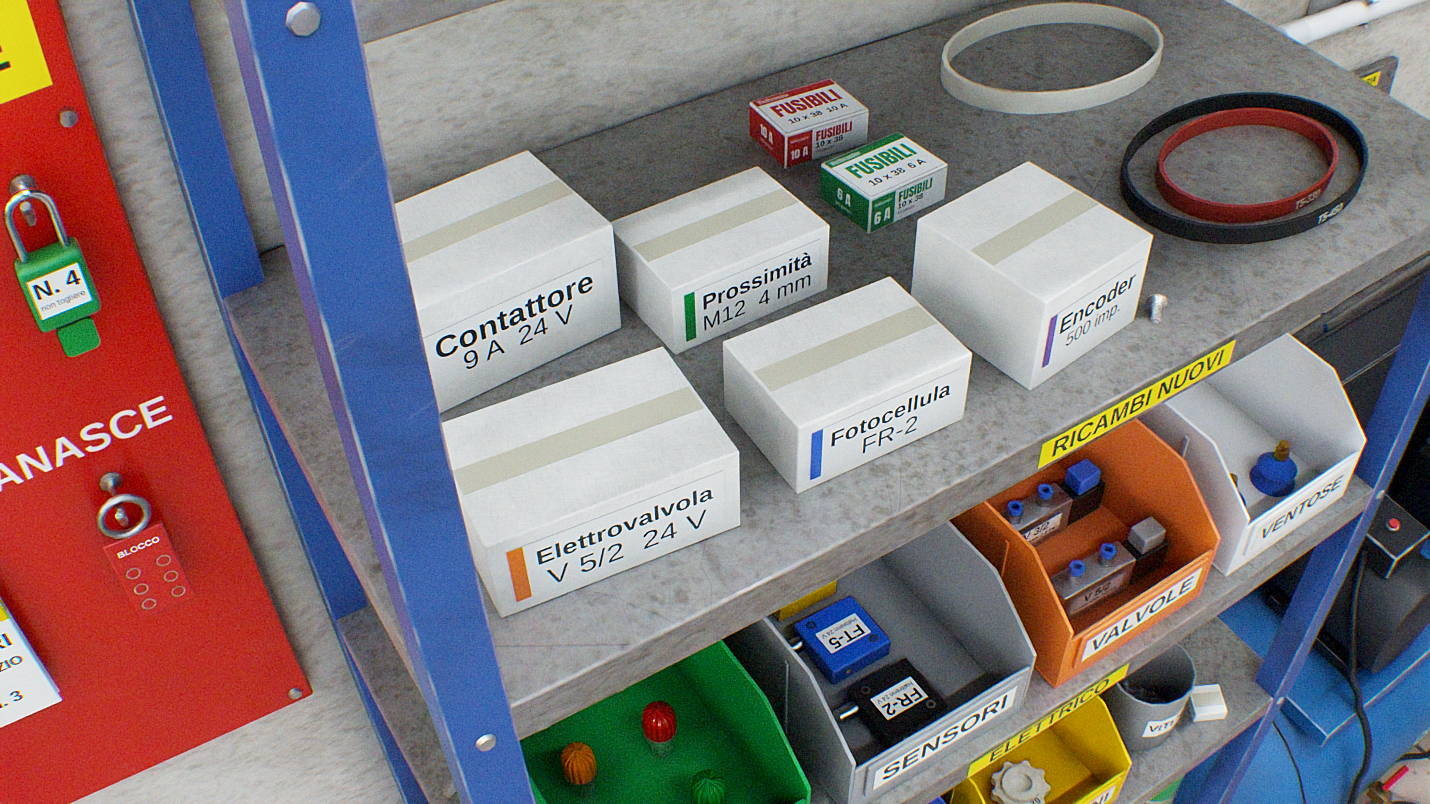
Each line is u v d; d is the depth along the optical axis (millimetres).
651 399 616
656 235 716
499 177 716
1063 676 910
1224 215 794
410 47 768
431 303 638
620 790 860
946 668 928
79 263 665
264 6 318
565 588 594
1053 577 941
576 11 817
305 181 355
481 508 568
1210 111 892
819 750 842
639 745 886
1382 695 1631
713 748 884
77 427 763
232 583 908
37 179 660
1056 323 666
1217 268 764
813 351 646
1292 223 780
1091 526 1021
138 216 730
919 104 897
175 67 657
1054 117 886
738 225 721
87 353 739
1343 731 1649
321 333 395
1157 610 930
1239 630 1696
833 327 659
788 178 833
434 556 471
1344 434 1012
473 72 802
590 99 864
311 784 1121
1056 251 678
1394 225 797
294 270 398
